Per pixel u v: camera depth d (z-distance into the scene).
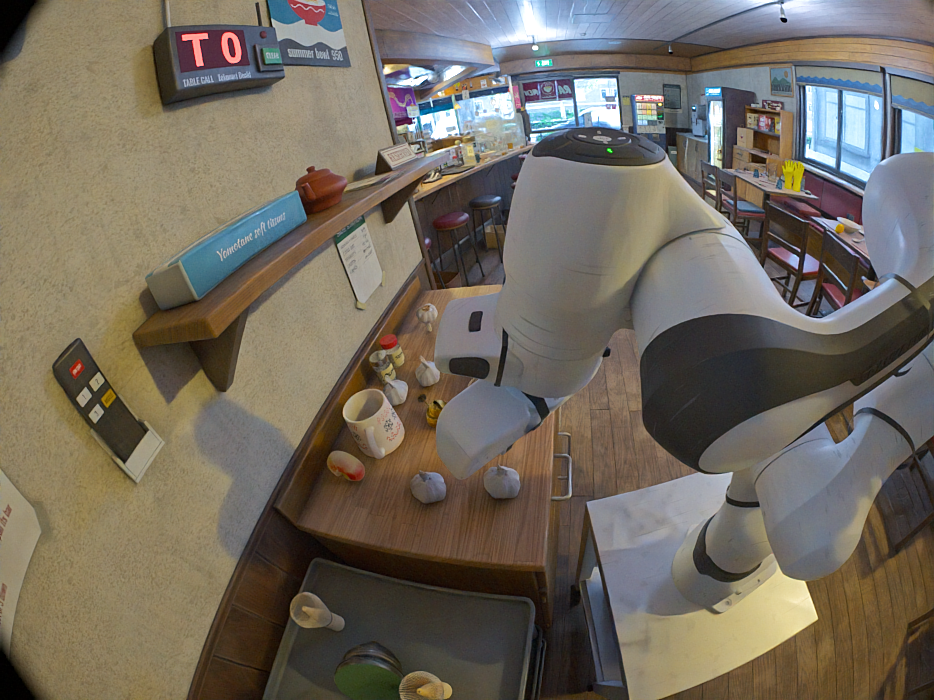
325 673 0.353
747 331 0.119
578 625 0.942
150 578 0.234
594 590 0.867
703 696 0.599
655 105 5.351
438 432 0.290
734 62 3.183
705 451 0.134
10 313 0.097
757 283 0.137
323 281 0.685
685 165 5.322
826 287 1.446
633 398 1.725
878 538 0.690
